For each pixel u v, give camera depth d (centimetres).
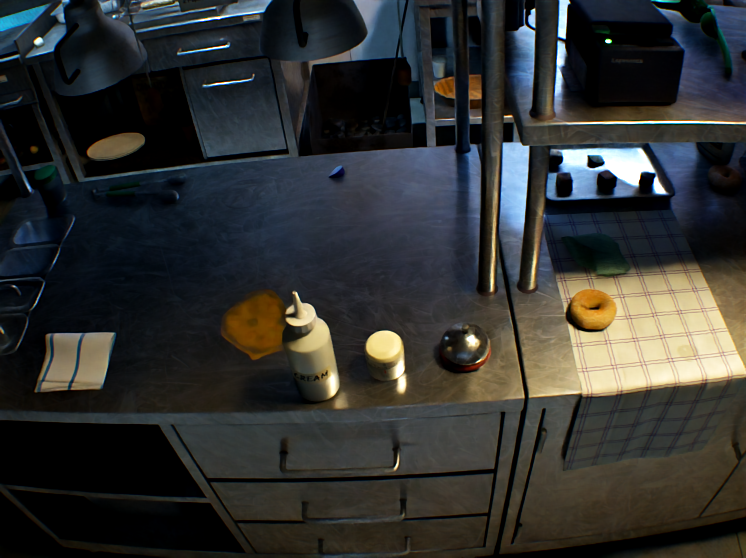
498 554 163.2
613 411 102.2
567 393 99.3
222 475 119.5
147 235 136.4
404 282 119.6
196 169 152.1
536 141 90.7
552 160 138.6
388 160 146.7
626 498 130.5
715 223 123.3
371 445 110.3
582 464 114.7
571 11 96.1
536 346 106.4
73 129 286.3
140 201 145.6
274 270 124.9
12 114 311.3
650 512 137.5
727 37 108.3
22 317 121.5
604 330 107.0
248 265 126.6
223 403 103.9
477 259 122.0
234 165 151.4
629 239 122.0
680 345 102.8
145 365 110.8
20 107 315.8
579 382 100.4
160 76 268.1
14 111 313.6
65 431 143.1
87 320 119.9
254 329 114.6
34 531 175.0
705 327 104.7
